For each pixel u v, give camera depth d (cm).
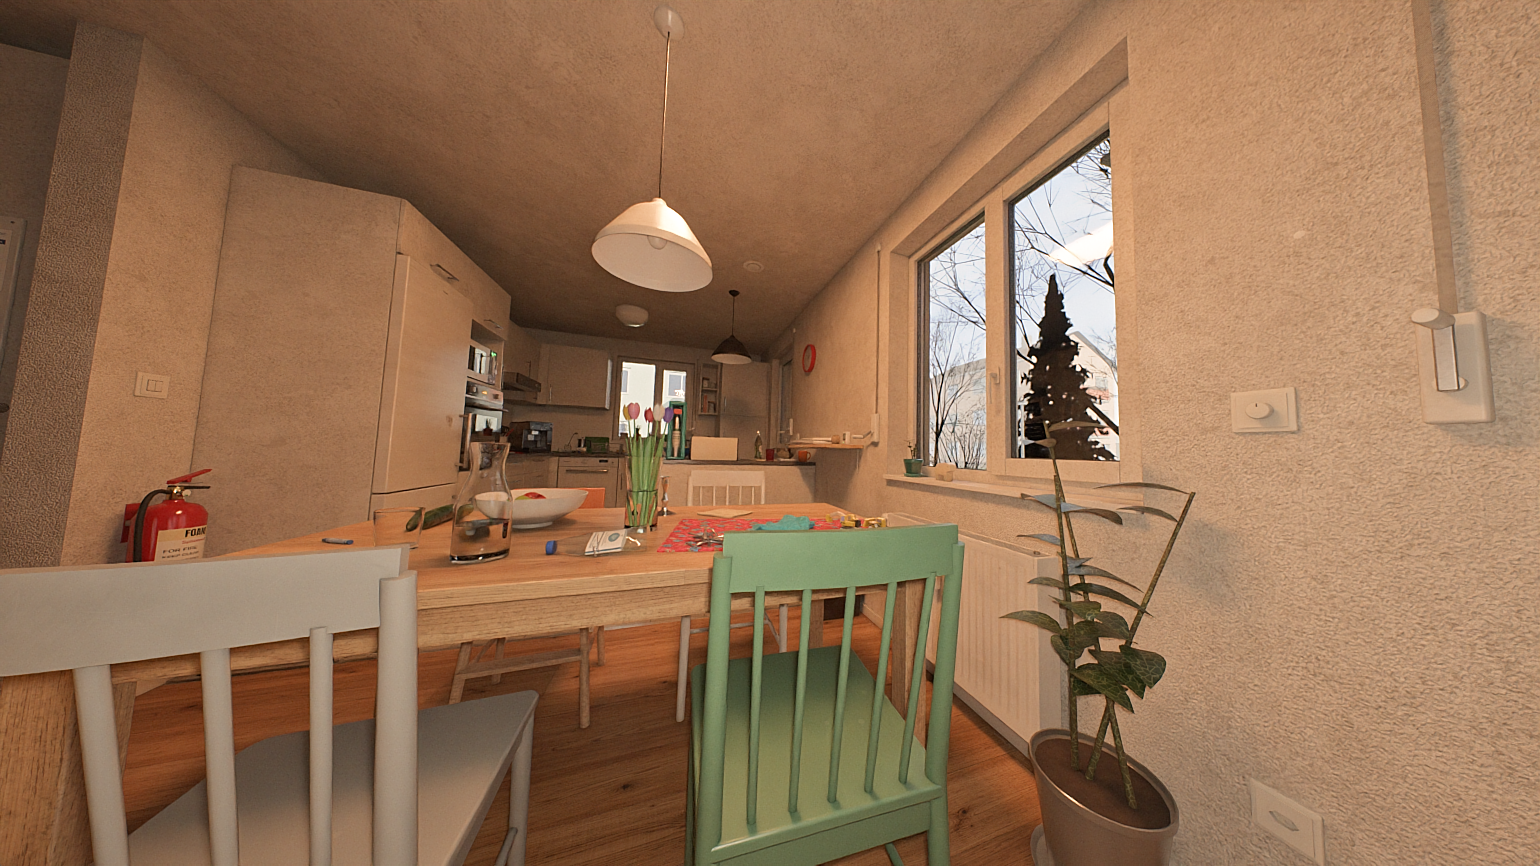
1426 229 59.5
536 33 125.1
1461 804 54.7
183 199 141.6
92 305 122.3
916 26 120.0
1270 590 73.1
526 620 69.6
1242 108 80.0
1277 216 74.5
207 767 32.4
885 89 141.0
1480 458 54.6
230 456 151.4
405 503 180.2
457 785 55.8
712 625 46.7
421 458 190.0
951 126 156.1
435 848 47.1
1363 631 63.1
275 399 156.8
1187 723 83.7
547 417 444.3
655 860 86.0
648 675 155.7
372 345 168.4
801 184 192.3
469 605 66.8
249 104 154.8
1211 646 80.6
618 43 127.5
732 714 72.4
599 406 434.6
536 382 374.6
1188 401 86.1
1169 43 92.9
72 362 120.2
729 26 121.4
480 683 147.5
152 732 118.9
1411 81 61.3
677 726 127.6
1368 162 64.8
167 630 30.2
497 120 159.2
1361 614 63.4
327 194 165.9
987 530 139.0
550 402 417.8
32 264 121.6
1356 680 63.5
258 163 165.7
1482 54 55.9
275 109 156.8
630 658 167.8
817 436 310.2
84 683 29.2
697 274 128.6
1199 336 84.9
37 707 49.0
